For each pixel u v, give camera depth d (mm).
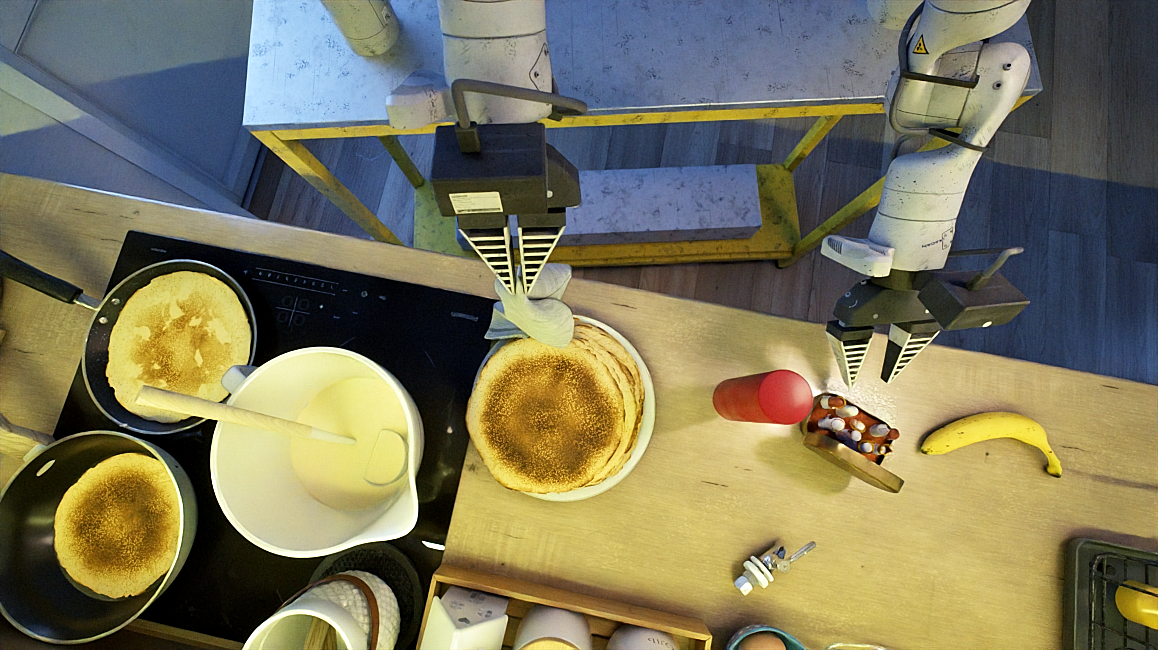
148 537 653
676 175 1432
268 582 647
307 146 1752
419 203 1543
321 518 598
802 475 659
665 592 638
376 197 1712
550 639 514
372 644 519
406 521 520
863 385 678
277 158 1747
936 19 393
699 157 1711
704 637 587
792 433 669
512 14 292
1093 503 645
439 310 706
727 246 1496
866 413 655
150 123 1355
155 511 658
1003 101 416
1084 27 1765
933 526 644
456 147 281
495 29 293
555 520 656
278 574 649
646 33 759
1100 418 663
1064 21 1771
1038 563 634
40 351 713
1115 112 1705
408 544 652
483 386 641
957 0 371
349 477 627
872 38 749
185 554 620
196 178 1502
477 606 583
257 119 748
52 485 656
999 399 671
